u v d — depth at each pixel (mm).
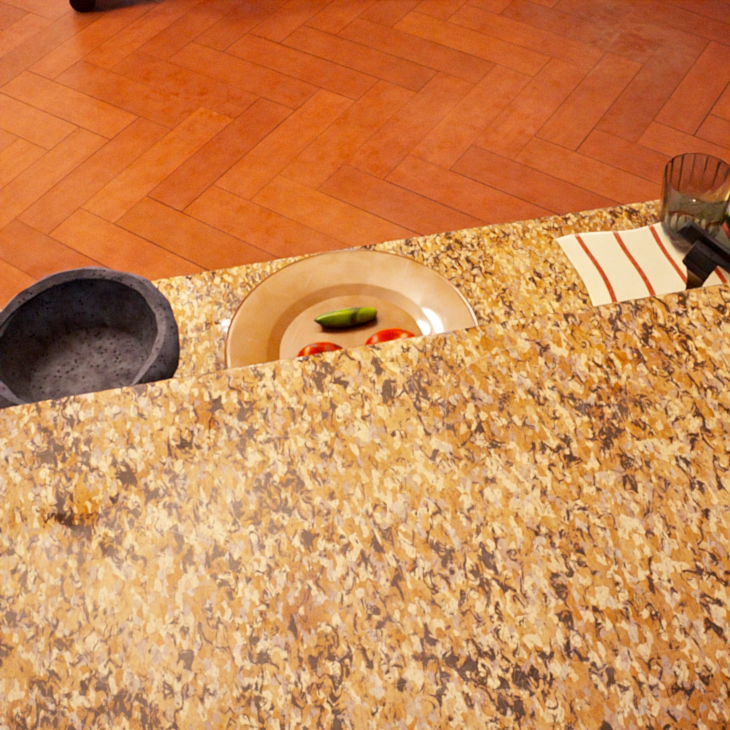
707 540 586
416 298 1074
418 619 563
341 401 663
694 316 699
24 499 621
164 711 532
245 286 1112
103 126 2748
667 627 552
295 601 572
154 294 954
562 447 633
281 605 571
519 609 564
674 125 2671
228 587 579
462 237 1150
